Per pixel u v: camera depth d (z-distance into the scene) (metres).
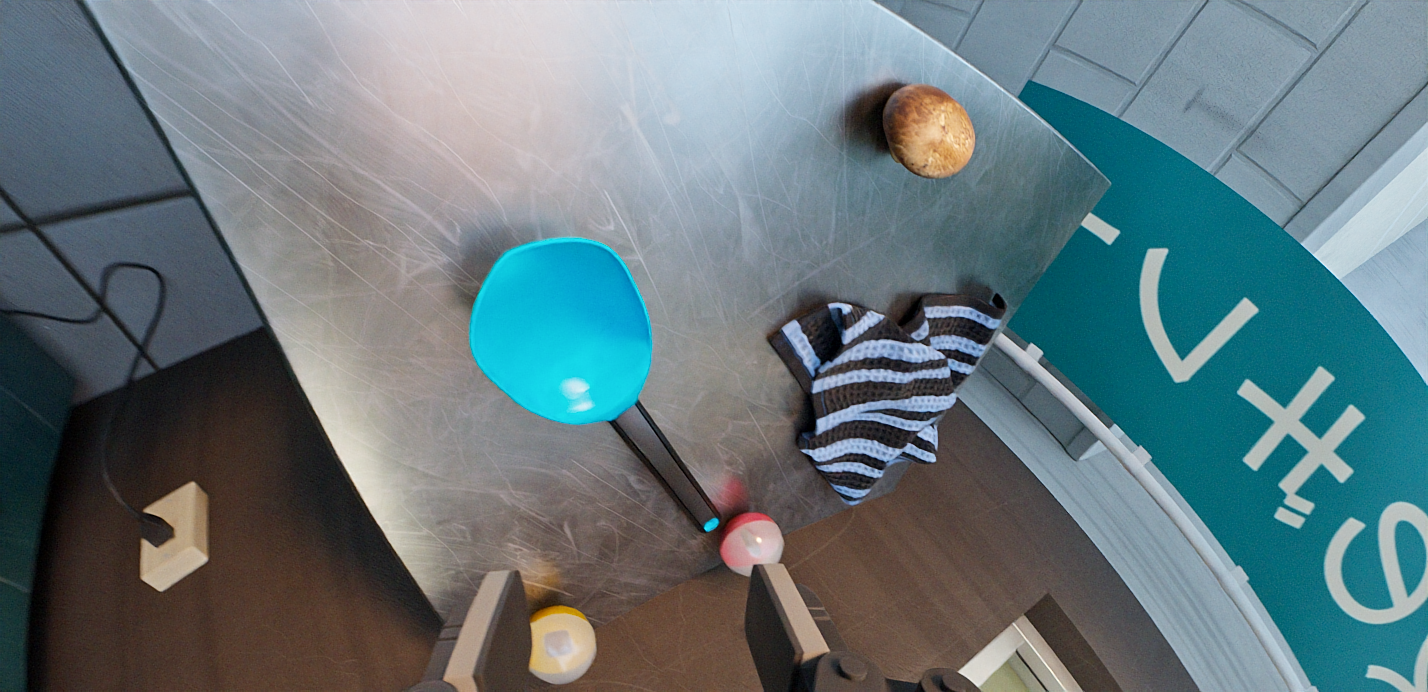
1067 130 0.310
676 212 0.118
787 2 0.053
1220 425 0.450
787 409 0.291
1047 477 0.767
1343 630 0.449
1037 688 0.694
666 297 0.155
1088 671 0.650
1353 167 0.207
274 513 0.233
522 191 0.074
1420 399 0.245
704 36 0.055
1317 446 0.370
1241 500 0.482
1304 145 0.232
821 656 0.085
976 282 0.270
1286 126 0.228
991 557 0.604
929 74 0.097
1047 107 0.298
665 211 0.115
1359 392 0.296
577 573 0.282
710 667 0.395
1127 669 0.647
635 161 0.088
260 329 0.237
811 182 0.136
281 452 0.244
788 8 0.055
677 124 0.082
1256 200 0.336
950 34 0.365
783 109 0.094
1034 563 0.641
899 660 0.479
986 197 0.189
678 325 0.174
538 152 0.065
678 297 0.159
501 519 0.194
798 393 0.283
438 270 0.076
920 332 0.273
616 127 0.072
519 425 0.158
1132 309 0.434
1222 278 0.336
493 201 0.070
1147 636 0.709
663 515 0.302
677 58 0.059
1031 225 0.230
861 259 0.199
